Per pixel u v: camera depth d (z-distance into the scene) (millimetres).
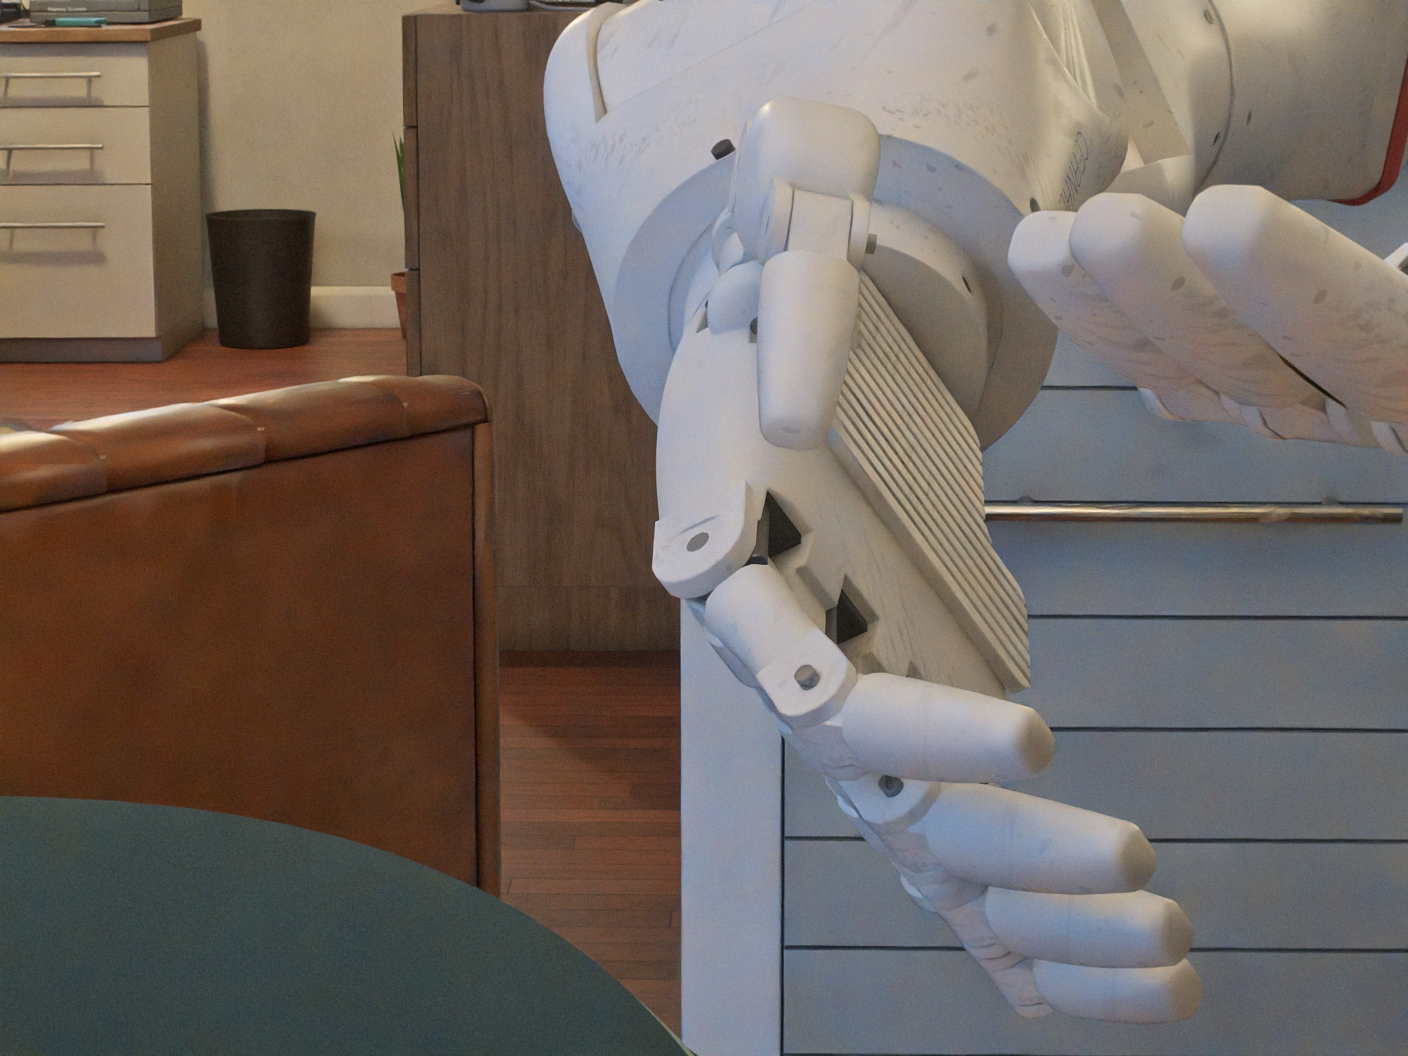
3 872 919
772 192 489
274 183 7991
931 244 583
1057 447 2027
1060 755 2063
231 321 7661
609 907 3418
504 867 3559
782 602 482
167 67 7497
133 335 7389
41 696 1713
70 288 7374
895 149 579
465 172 4462
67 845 920
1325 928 2078
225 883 912
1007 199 585
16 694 1699
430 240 4481
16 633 1695
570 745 4071
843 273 478
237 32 7926
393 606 1915
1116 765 2063
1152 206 314
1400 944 2079
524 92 4440
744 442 513
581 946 3290
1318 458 2024
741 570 491
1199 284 317
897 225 581
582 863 3574
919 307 582
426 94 4444
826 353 470
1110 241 314
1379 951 2081
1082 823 443
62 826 923
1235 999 2089
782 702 461
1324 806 2064
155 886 915
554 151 648
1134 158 711
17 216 7348
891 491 533
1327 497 2027
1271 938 2081
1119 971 479
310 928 904
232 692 1821
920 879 471
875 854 2078
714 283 582
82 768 1741
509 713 4231
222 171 7989
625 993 864
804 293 474
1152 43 747
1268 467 2026
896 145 579
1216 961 2084
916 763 446
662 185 599
